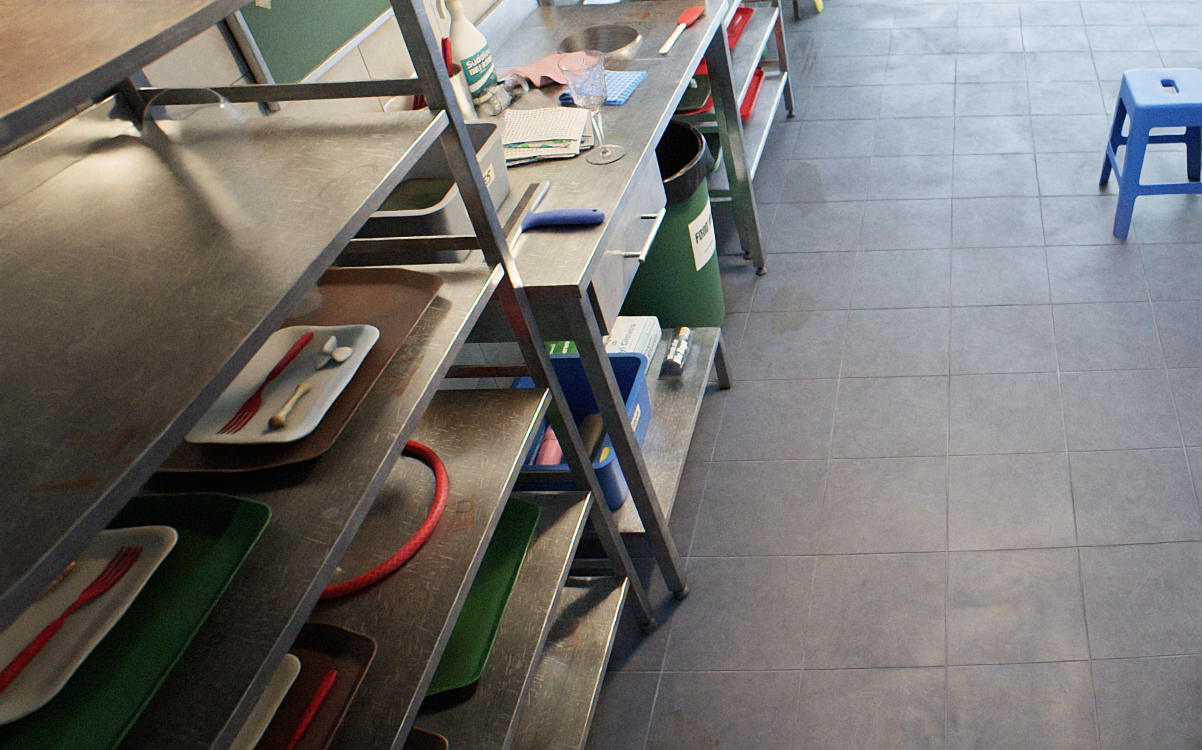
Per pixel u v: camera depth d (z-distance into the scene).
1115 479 2.425
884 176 3.515
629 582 1.929
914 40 4.449
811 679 1.974
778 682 1.965
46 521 0.719
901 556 2.229
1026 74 4.184
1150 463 2.468
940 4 4.794
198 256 1.003
